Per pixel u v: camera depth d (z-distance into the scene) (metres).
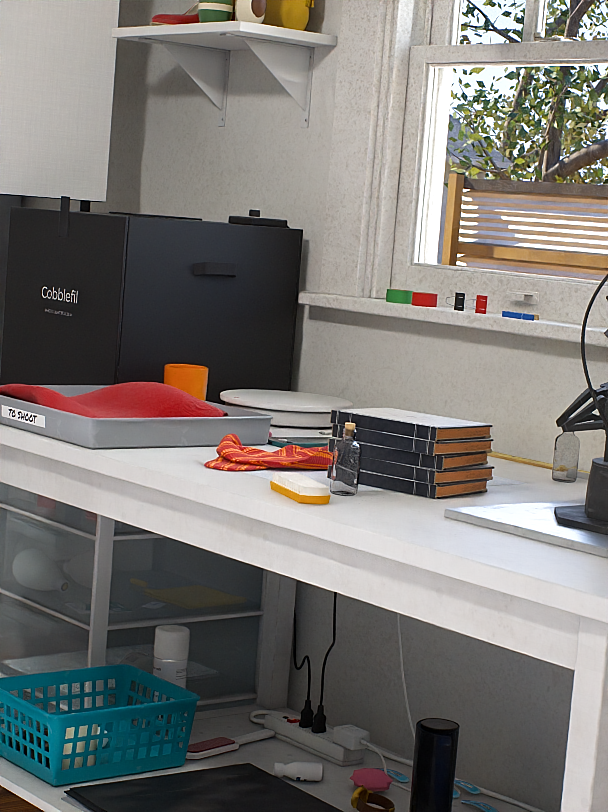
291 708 3.603
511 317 3.068
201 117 3.829
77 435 2.789
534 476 2.862
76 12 3.632
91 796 2.890
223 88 3.759
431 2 3.401
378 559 2.259
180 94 3.889
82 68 3.659
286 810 2.898
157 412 3.029
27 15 3.562
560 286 3.094
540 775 3.072
